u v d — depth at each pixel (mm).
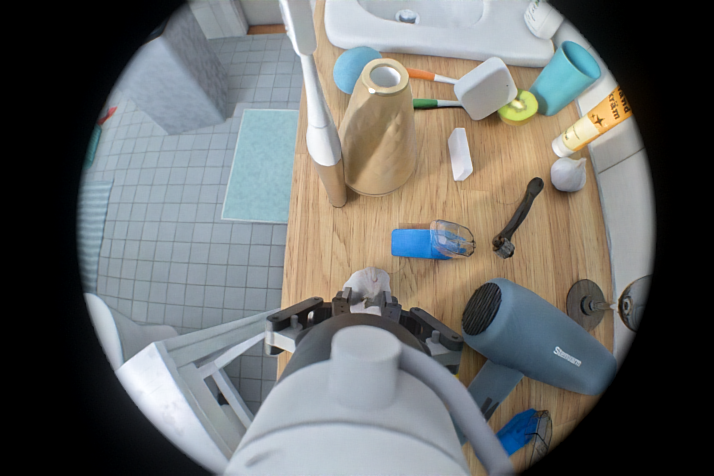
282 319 163
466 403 66
